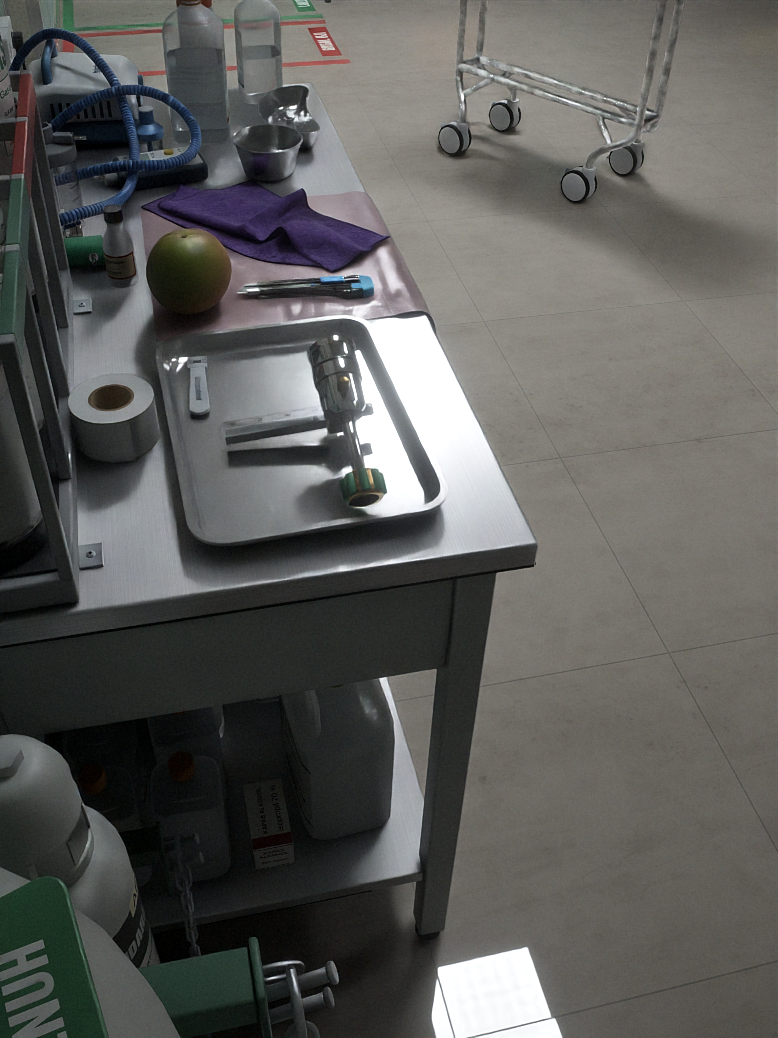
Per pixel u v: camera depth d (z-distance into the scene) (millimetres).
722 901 1609
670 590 2104
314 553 953
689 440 2470
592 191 3351
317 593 946
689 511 2283
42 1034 222
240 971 524
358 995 1489
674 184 3514
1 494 835
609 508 2283
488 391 2593
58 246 1237
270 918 1572
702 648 1992
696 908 1600
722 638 2012
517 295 2939
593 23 4783
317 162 1574
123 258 1262
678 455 2427
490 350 2729
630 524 2246
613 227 3265
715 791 1757
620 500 2304
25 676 971
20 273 800
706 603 2080
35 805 780
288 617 1001
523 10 4895
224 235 1388
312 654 1047
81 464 1037
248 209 1433
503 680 1923
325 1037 1444
